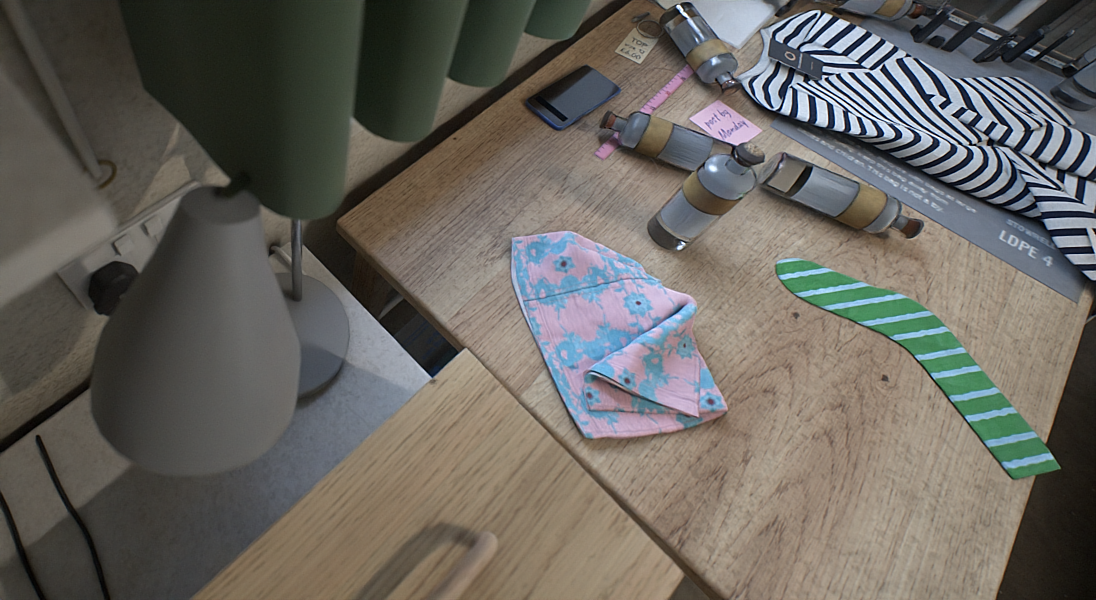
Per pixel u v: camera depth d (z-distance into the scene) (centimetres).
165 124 47.0
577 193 78.2
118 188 48.1
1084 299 70.6
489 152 82.2
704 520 55.3
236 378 30.3
